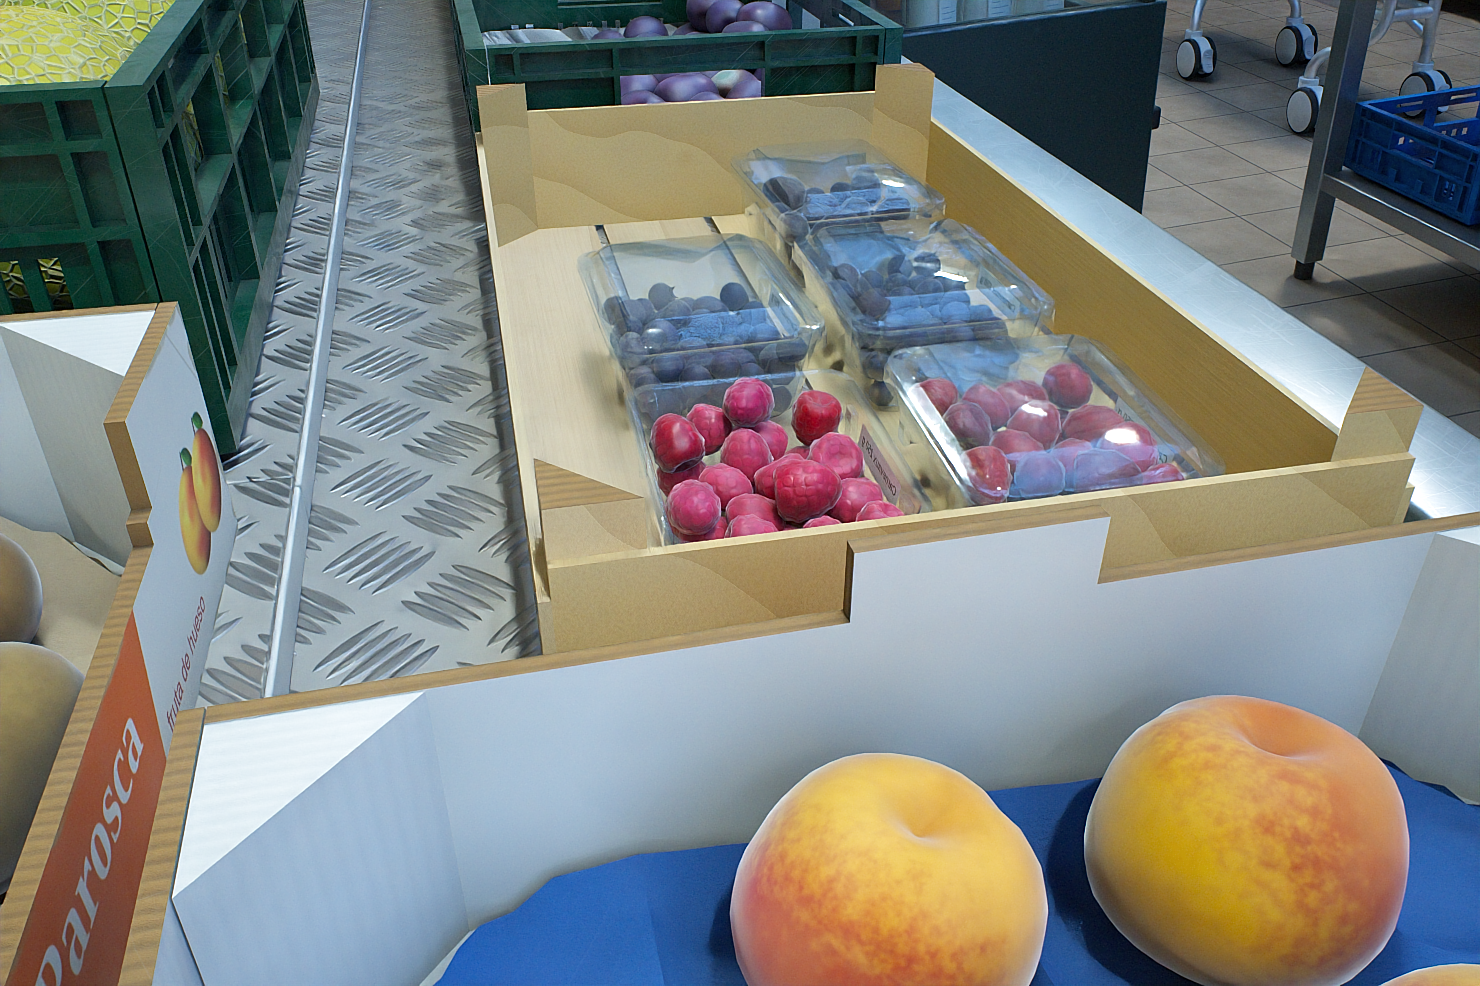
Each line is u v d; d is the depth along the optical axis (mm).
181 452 401
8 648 302
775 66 820
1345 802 283
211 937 249
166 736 351
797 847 275
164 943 230
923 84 786
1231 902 282
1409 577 353
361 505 528
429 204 860
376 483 543
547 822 321
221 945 252
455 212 846
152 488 365
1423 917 337
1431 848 359
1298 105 2792
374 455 564
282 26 814
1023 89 2021
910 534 304
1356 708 380
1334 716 380
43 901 256
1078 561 317
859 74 837
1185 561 332
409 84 1147
